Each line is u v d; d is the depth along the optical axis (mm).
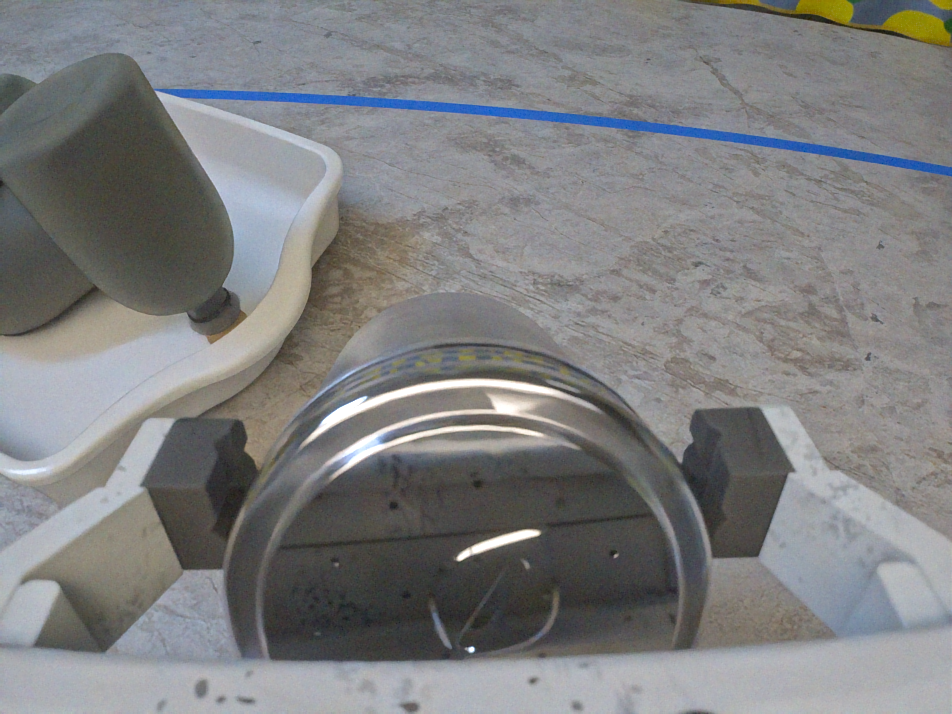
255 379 346
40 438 310
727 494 89
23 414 318
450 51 549
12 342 346
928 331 376
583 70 535
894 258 412
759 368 357
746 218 430
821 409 341
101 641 83
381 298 381
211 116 395
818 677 53
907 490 313
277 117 488
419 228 416
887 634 57
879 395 347
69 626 70
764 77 541
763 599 281
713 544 95
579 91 515
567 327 371
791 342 368
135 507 84
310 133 476
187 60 542
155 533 88
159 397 273
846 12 605
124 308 361
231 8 601
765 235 420
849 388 350
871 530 76
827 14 618
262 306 301
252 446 323
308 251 326
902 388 350
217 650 264
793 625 274
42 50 564
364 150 464
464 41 560
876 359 362
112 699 51
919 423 337
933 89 549
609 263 401
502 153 464
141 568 87
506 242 410
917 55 587
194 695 52
